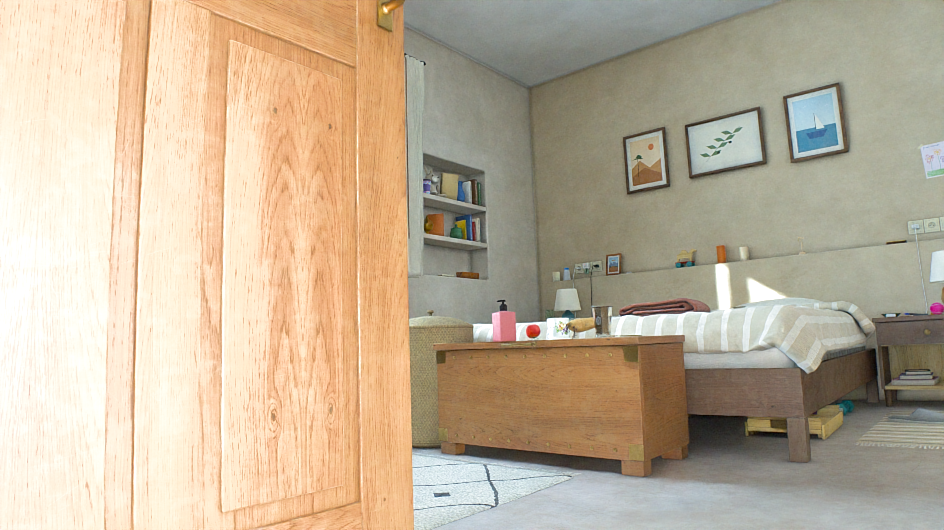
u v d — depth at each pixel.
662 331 2.343
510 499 1.699
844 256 3.759
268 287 0.845
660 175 4.720
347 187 0.979
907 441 2.228
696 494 1.674
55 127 0.658
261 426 0.814
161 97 0.753
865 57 3.847
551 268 5.348
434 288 4.404
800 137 4.066
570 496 1.719
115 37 0.717
